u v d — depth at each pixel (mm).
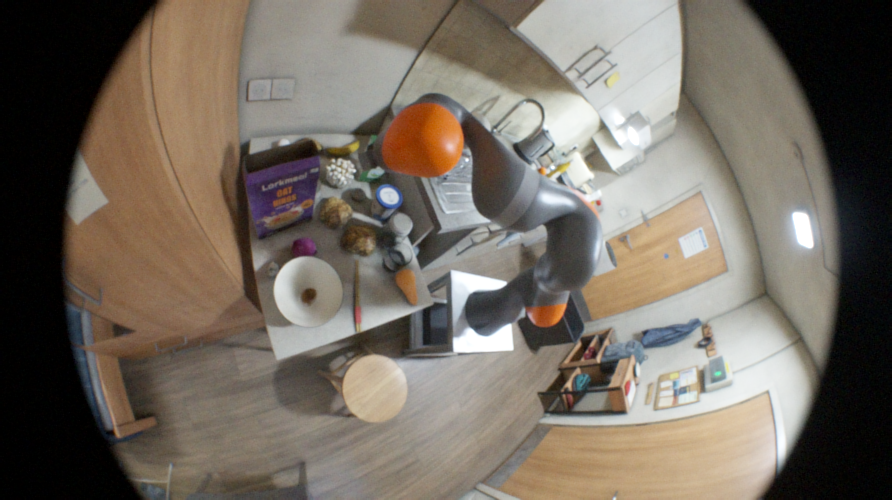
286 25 336
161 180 109
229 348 836
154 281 200
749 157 630
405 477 1067
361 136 928
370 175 826
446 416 1400
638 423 1076
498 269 2233
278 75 481
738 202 1059
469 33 618
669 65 537
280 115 631
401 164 374
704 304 1503
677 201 1620
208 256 273
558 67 585
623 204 2104
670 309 1834
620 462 865
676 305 1775
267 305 520
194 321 451
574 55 513
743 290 1100
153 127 64
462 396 1527
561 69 574
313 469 820
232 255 433
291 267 539
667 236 1784
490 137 396
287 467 743
